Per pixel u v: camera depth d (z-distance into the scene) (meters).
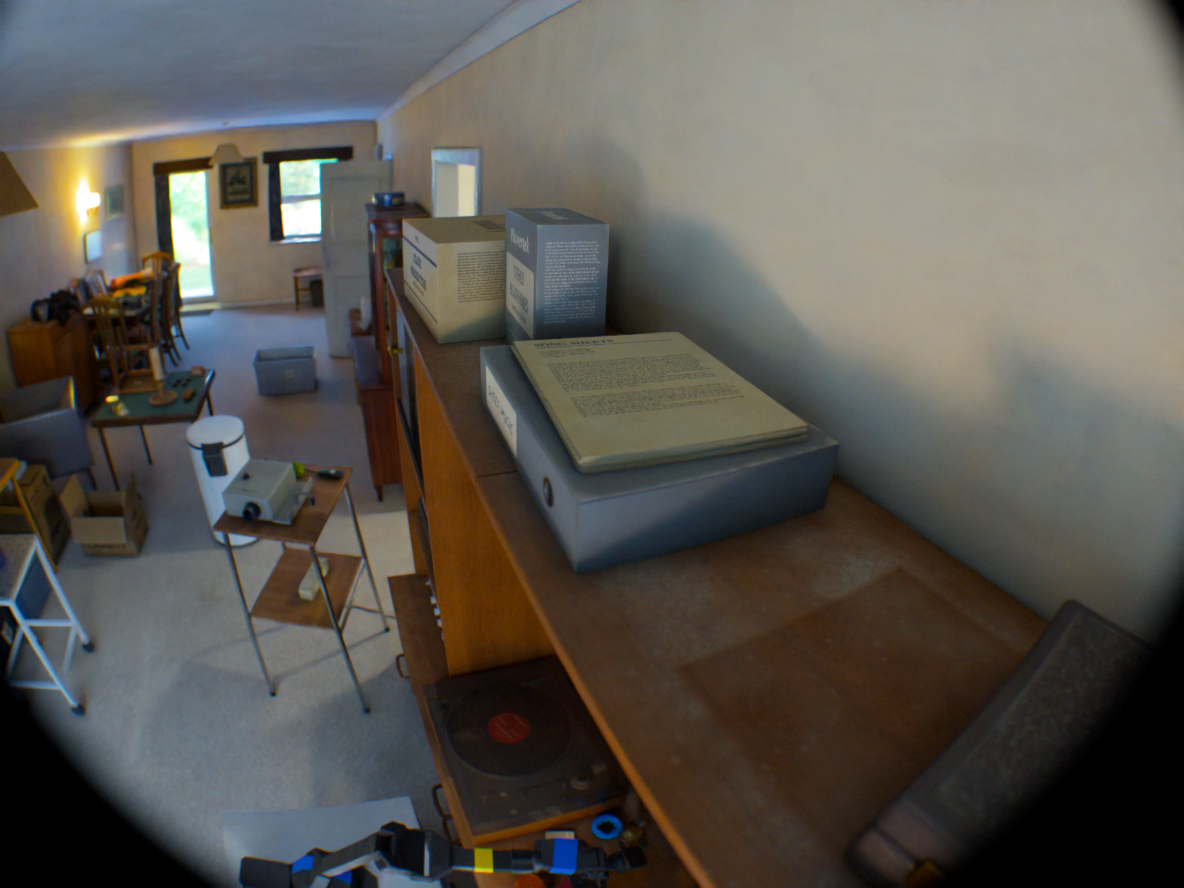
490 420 0.731
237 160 5.503
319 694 1.986
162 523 2.897
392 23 1.609
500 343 1.015
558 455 0.504
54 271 4.168
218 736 1.620
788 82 0.644
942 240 0.474
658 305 0.990
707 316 0.859
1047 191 0.361
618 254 1.114
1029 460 0.389
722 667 0.355
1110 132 0.294
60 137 3.667
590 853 0.682
